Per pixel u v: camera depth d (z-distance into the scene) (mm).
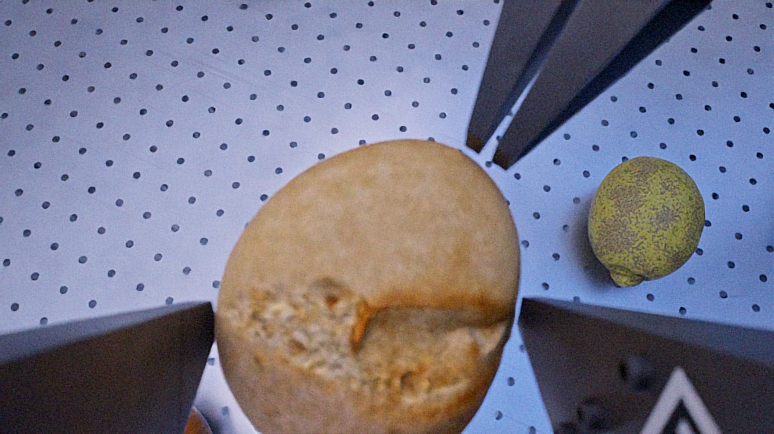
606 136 426
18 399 61
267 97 431
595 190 413
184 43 444
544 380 123
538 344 128
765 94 440
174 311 110
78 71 435
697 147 425
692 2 138
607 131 428
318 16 454
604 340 92
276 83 435
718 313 387
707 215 409
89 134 419
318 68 440
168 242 395
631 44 137
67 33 445
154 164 412
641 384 77
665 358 73
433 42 449
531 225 404
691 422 66
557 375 115
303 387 116
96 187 406
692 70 446
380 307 114
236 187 418
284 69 439
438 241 119
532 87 117
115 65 437
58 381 69
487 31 453
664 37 137
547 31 116
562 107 117
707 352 64
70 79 432
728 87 442
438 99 433
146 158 414
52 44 442
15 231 395
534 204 409
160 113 425
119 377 86
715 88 441
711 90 441
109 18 450
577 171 417
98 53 440
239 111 427
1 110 423
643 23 104
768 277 395
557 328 115
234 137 420
